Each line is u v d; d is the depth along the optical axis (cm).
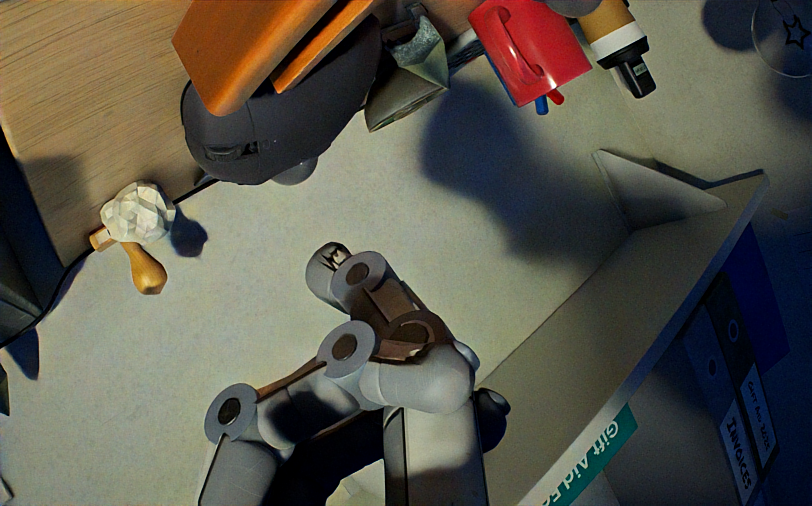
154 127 30.0
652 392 66.9
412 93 45.0
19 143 19.5
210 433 13.1
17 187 49.7
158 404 54.5
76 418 49.7
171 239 57.9
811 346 93.5
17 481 45.1
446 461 11.2
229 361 59.2
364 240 69.7
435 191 76.2
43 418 47.9
